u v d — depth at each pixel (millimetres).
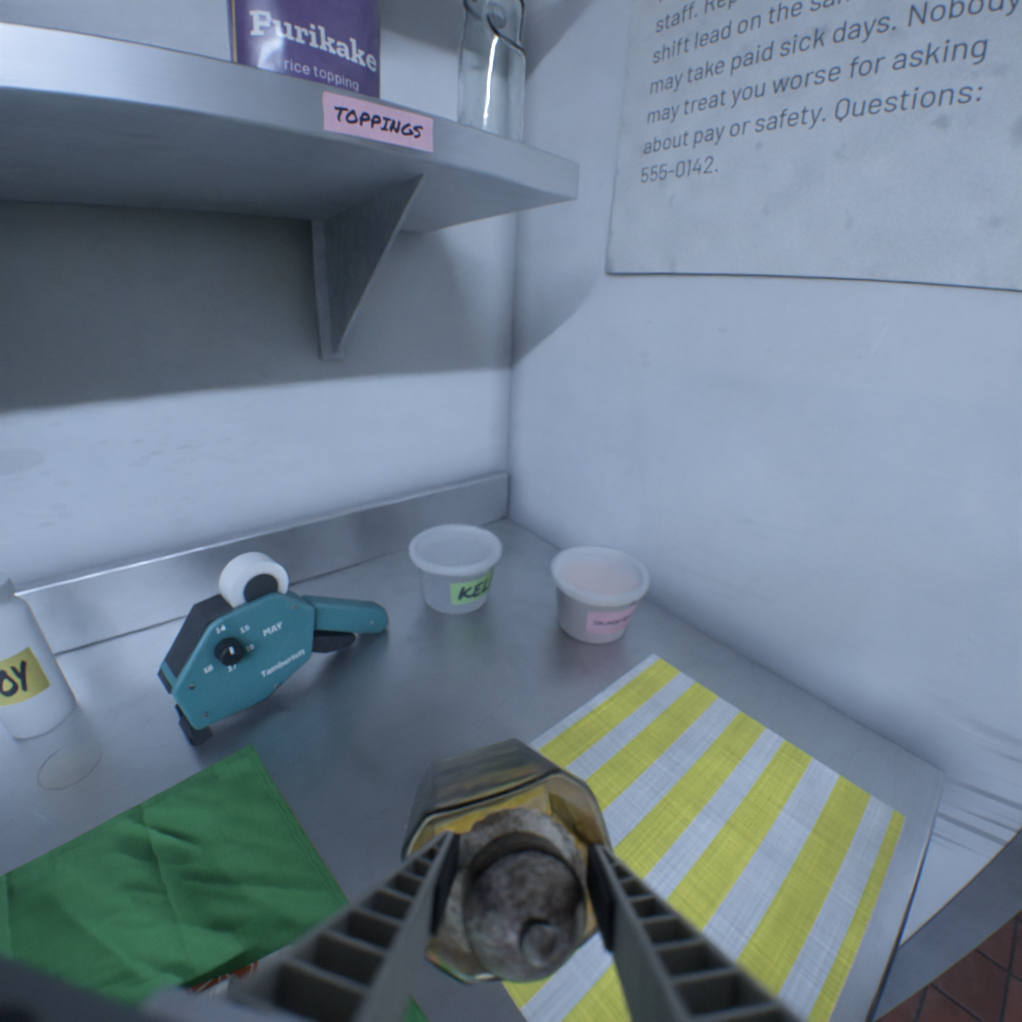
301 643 421
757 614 498
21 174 261
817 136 346
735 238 426
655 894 85
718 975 57
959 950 357
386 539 679
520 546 734
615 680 466
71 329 387
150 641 475
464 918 98
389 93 494
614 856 107
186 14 352
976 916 344
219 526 542
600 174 534
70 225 360
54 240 356
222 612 354
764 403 445
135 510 474
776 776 355
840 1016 203
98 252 381
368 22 308
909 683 380
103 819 290
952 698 352
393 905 77
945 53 262
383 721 405
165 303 432
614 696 442
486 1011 214
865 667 411
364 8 303
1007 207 262
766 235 402
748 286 431
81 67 167
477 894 99
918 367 334
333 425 597
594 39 488
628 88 471
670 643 523
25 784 303
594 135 525
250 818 308
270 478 565
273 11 264
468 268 646
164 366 450
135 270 405
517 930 90
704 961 65
